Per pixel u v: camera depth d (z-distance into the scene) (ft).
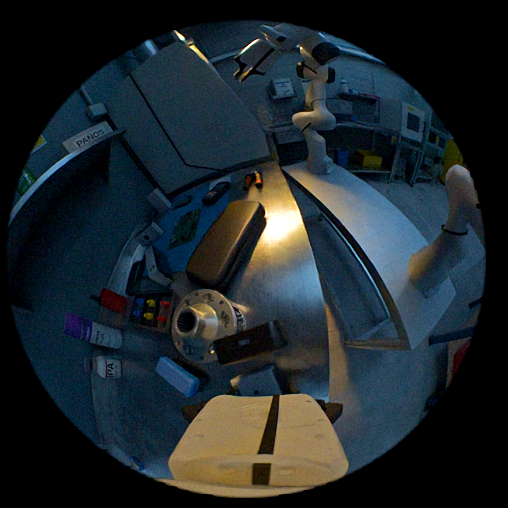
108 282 1.176
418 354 1.079
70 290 0.664
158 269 0.894
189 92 0.837
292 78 2.287
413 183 3.422
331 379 1.970
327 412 0.193
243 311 0.741
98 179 0.985
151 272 0.880
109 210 1.244
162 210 1.925
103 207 1.144
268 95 3.243
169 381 0.474
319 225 4.282
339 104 2.189
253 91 3.109
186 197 1.914
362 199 1.580
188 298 0.714
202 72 0.596
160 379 0.611
